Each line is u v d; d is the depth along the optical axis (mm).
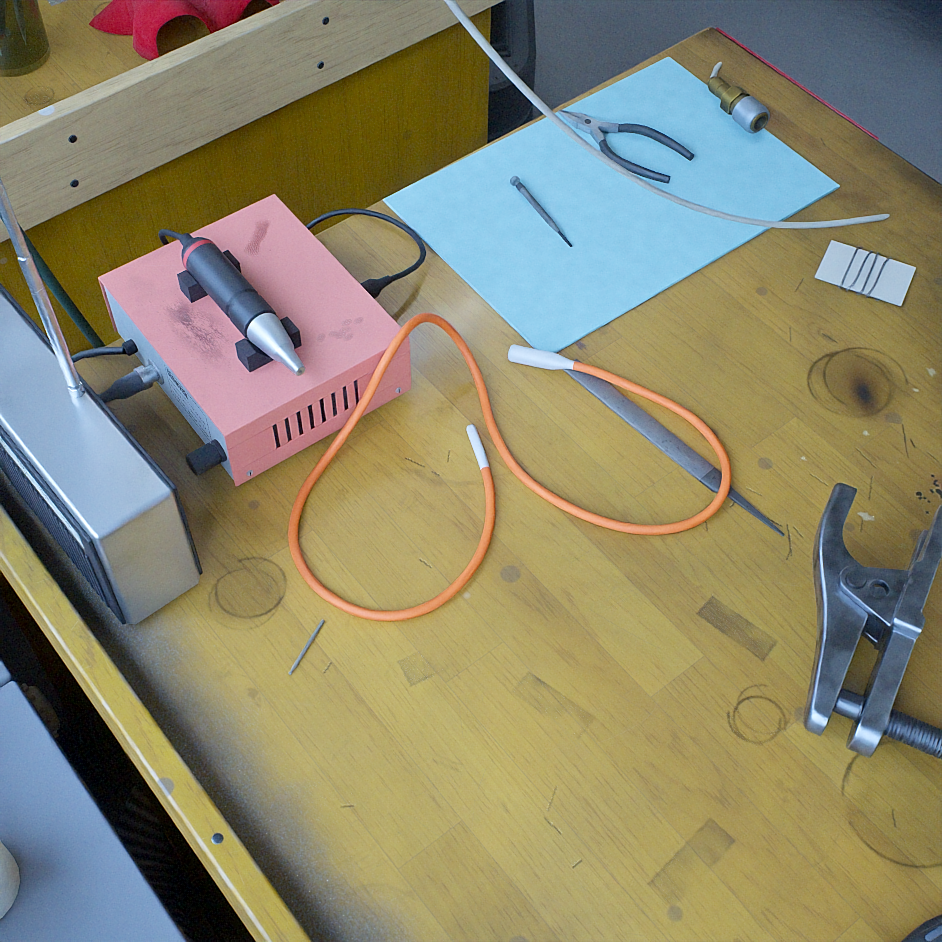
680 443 945
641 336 1009
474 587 877
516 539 900
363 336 919
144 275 951
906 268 1048
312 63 1224
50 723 1068
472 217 1079
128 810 1690
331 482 926
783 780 800
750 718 824
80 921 826
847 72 2744
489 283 1036
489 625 861
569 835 779
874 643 842
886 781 800
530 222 1076
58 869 845
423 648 850
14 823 863
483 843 776
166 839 1629
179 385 911
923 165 2578
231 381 893
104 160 1143
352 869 766
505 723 820
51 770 884
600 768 803
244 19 1161
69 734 1750
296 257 963
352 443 947
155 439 947
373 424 957
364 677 838
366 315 930
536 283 1036
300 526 905
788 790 796
